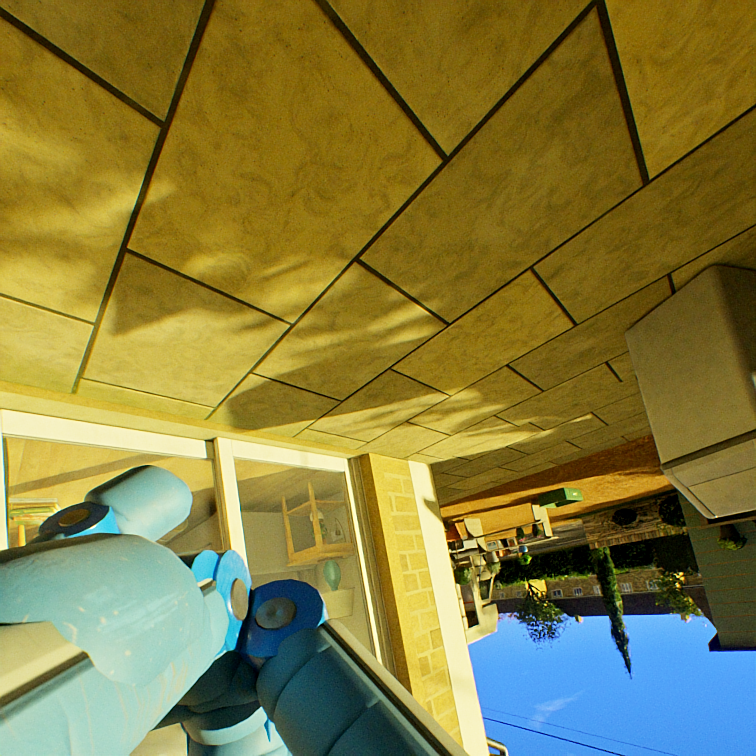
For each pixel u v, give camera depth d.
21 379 1.246
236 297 1.076
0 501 1.304
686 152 0.898
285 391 1.593
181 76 0.623
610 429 2.922
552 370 1.830
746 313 1.281
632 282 1.311
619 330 1.592
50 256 0.871
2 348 1.106
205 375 1.396
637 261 1.217
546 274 1.202
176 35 0.577
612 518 8.653
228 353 1.301
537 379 1.894
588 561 20.370
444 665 2.573
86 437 1.525
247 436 1.936
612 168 0.903
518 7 0.613
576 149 0.845
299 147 0.748
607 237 1.101
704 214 1.082
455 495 4.331
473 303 1.275
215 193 0.802
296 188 0.821
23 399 1.338
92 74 0.603
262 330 1.222
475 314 1.329
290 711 0.056
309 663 0.059
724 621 3.427
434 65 0.664
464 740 2.547
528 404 2.180
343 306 1.181
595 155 0.866
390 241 0.989
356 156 0.781
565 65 0.696
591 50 0.682
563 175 0.898
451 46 0.644
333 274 1.058
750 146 0.909
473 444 2.695
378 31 0.611
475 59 0.666
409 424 2.155
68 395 1.366
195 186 0.782
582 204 0.982
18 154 0.682
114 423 1.590
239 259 0.962
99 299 1.004
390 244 0.998
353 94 0.683
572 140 0.825
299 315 1.187
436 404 1.971
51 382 1.286
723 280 1.273
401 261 1.057
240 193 0.811
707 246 1.207
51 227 0.811
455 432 2.407
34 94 0.612
